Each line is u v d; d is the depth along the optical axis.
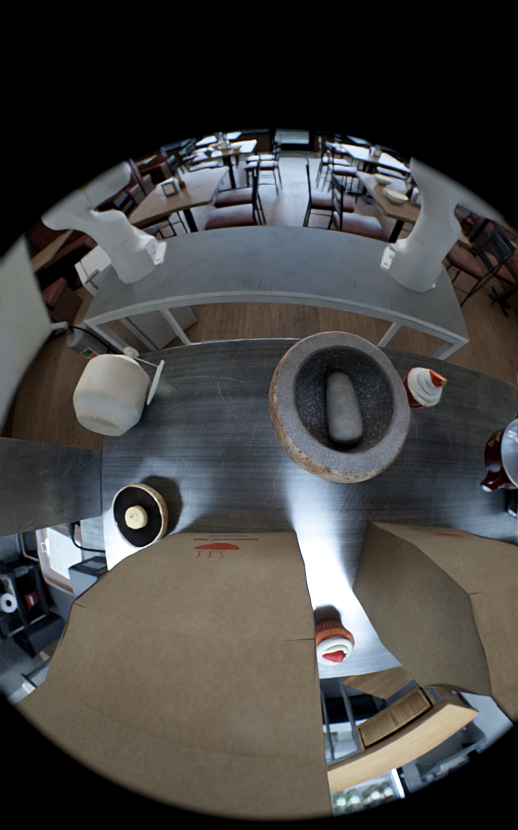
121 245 0.296
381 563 0.242
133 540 0.297
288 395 0.210
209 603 0.134
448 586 0.120
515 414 0.289
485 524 0.293
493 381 0.293
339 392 0.232
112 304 0.437
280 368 0.212
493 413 0.293
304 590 0.151
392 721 0.471
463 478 0.298
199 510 0.319
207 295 0.430
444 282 0.387
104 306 0.439
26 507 0.172
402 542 0.202
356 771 0.374
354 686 0.881
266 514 0.314
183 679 0.084
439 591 0.130
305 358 0.210
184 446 0.321
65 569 0.633
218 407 0.319
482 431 0.295
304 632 0.109
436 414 0.302
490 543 0.177
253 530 0.315
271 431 0.315
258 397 0.316
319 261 0.407
